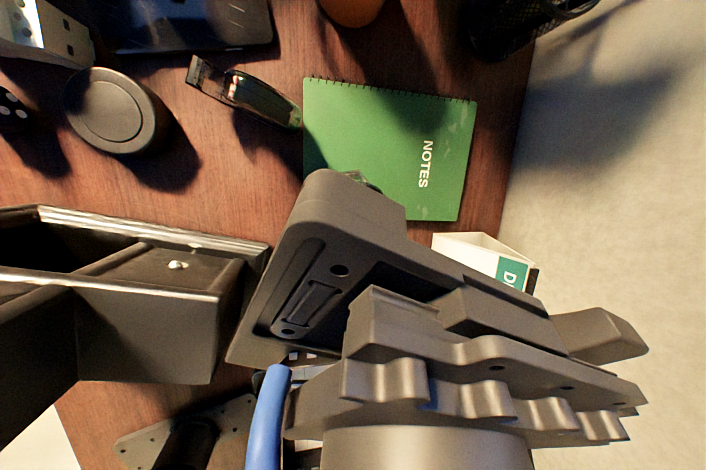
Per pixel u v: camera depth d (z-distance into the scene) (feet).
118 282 0.611
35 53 0.651
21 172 0.790
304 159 0.910
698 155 0.599
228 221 0.955
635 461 0.734
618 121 0.752
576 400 0.175
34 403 0.531
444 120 0.971
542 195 1.004
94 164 0.821
